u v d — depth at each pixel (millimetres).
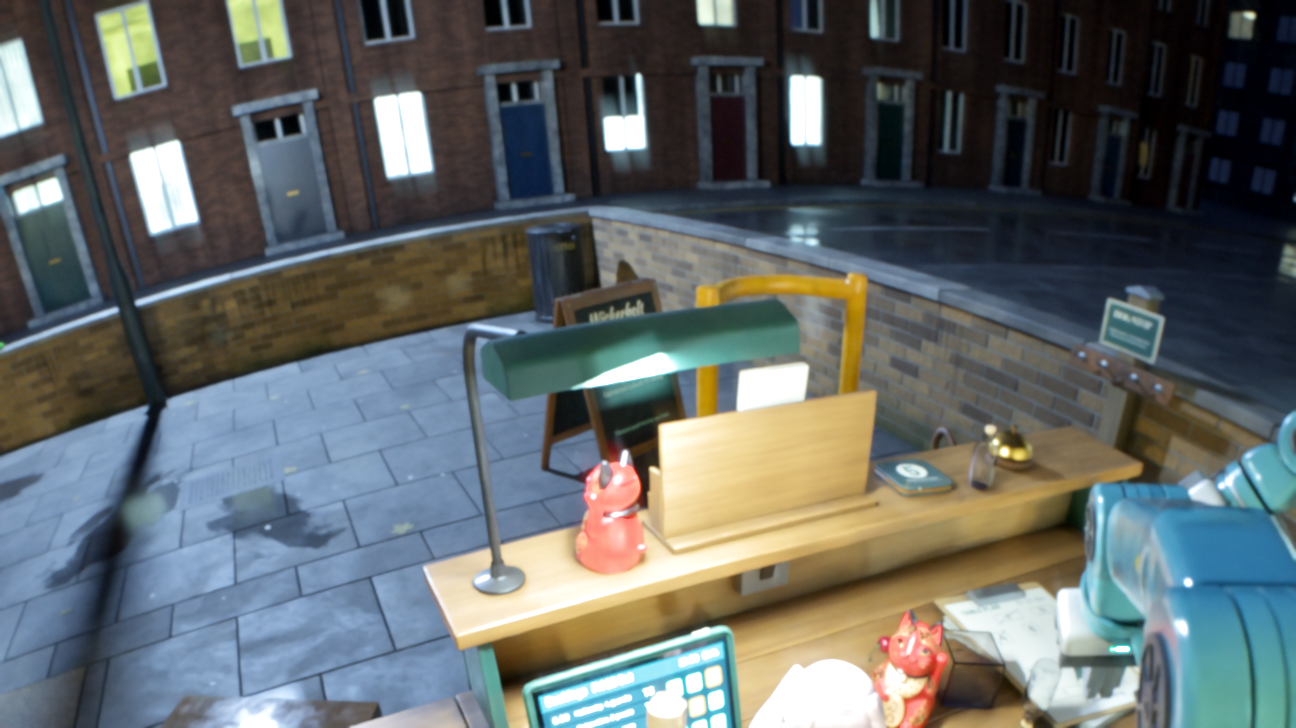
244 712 1978
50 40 4053
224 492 4298
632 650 1156
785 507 1054
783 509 1056
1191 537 261
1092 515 435
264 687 2805
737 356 630
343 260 6170
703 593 1156
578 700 845
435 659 2810
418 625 2987
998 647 1049
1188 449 2292
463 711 1094
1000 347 3021
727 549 1011
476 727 1066
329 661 2878
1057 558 1241
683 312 624
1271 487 503
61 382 5947
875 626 1140
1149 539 288
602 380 609
